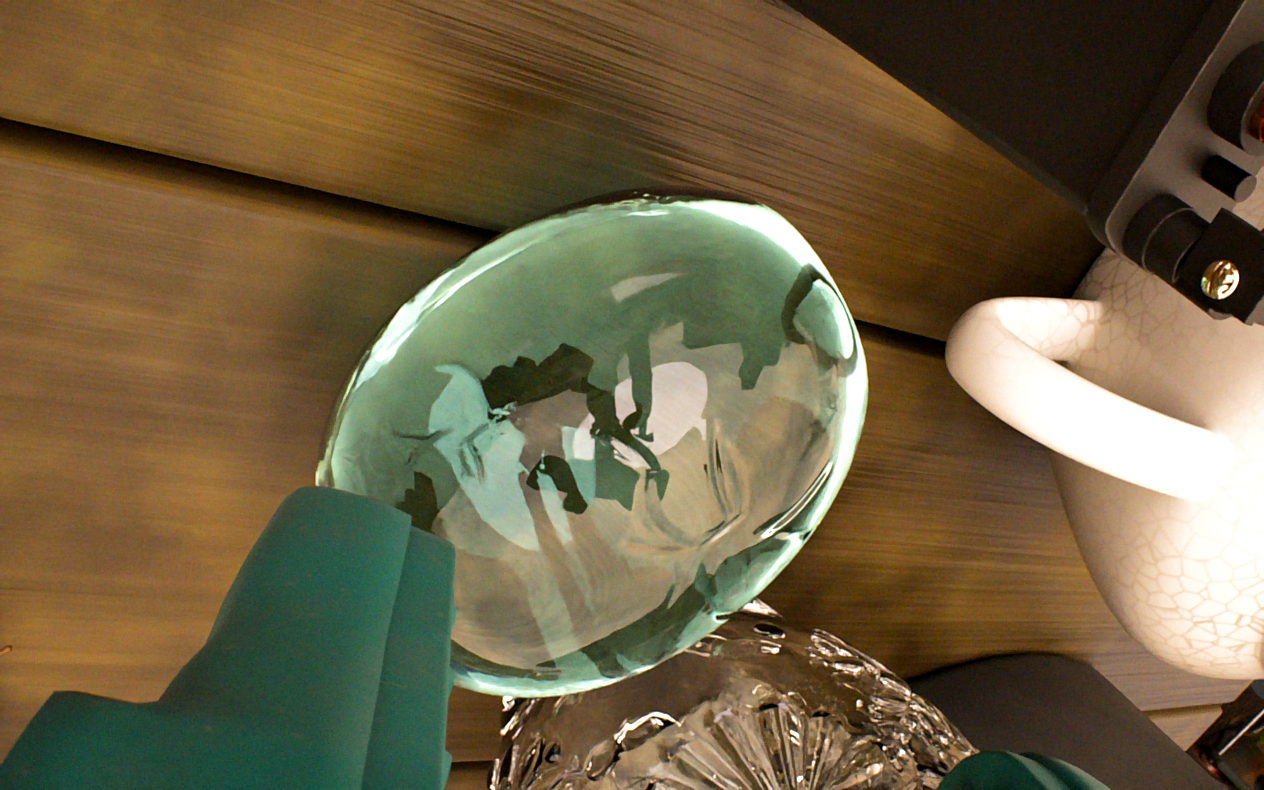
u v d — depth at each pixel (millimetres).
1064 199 114
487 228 172
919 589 289
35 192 140
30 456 163
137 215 148
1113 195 104
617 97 166
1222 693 449
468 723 247
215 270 157
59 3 127
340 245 163
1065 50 112
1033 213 218
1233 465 185
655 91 168
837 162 190
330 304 168
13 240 142
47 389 158
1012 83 117
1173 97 99
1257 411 182
